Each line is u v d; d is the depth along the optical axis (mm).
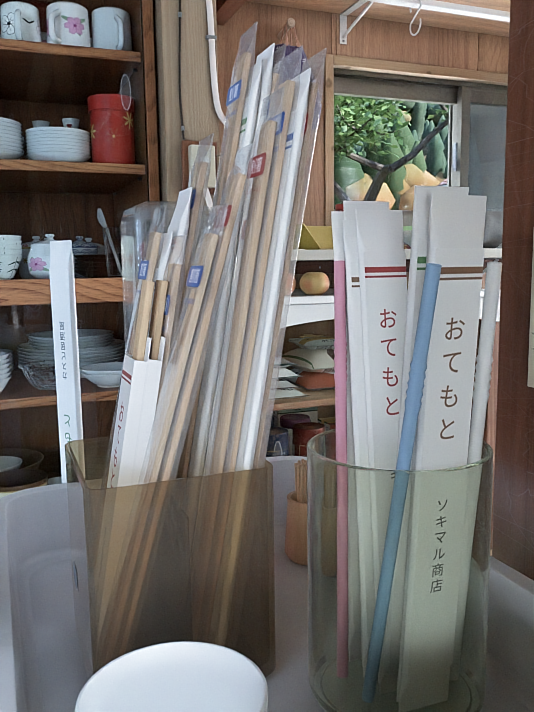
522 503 443
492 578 367
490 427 1631
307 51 1743
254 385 341
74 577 384
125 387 357
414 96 1934
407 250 1452
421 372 276
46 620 421
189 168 1250
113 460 365
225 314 392
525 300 429
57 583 470
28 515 501
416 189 278
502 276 447
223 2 1517
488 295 282
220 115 1268
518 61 421
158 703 271
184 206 378
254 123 384
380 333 334
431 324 271
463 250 275
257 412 342
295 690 348
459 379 288
